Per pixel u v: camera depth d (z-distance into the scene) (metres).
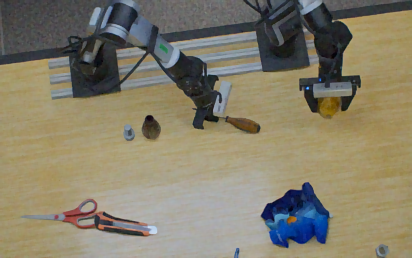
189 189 2.430
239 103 2.506
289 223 2.395
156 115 2.496
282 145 2.468
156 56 2.156
